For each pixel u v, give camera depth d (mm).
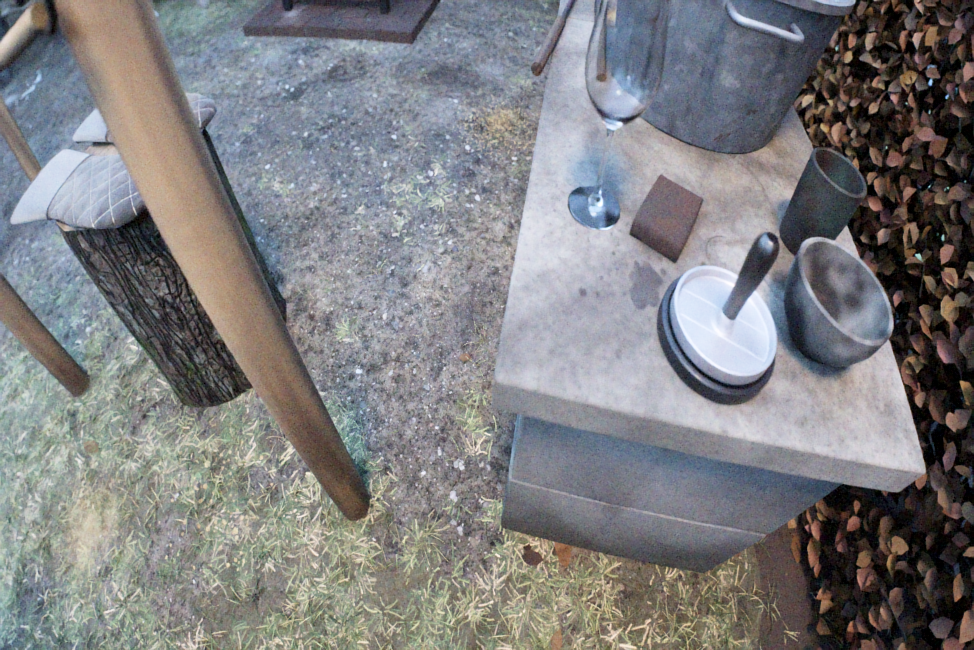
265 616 719
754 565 767
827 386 389
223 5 2333
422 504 842
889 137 656
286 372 472
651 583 761
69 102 1817
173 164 276
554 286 454
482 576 773
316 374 994
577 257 476
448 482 867
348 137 1503
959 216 538
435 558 789
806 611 709
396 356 1024
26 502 775
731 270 471
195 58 1935
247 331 403
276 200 1323
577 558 789
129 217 564
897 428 360
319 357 1019
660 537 666
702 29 481
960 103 438
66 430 883
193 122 287
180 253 323
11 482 794
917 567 452
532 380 394
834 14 414
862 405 376
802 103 896
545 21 2075
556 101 653
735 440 369
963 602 461
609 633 718
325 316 1083
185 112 276
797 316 380
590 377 396
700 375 377
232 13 2241
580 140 597
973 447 390
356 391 973
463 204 1312
